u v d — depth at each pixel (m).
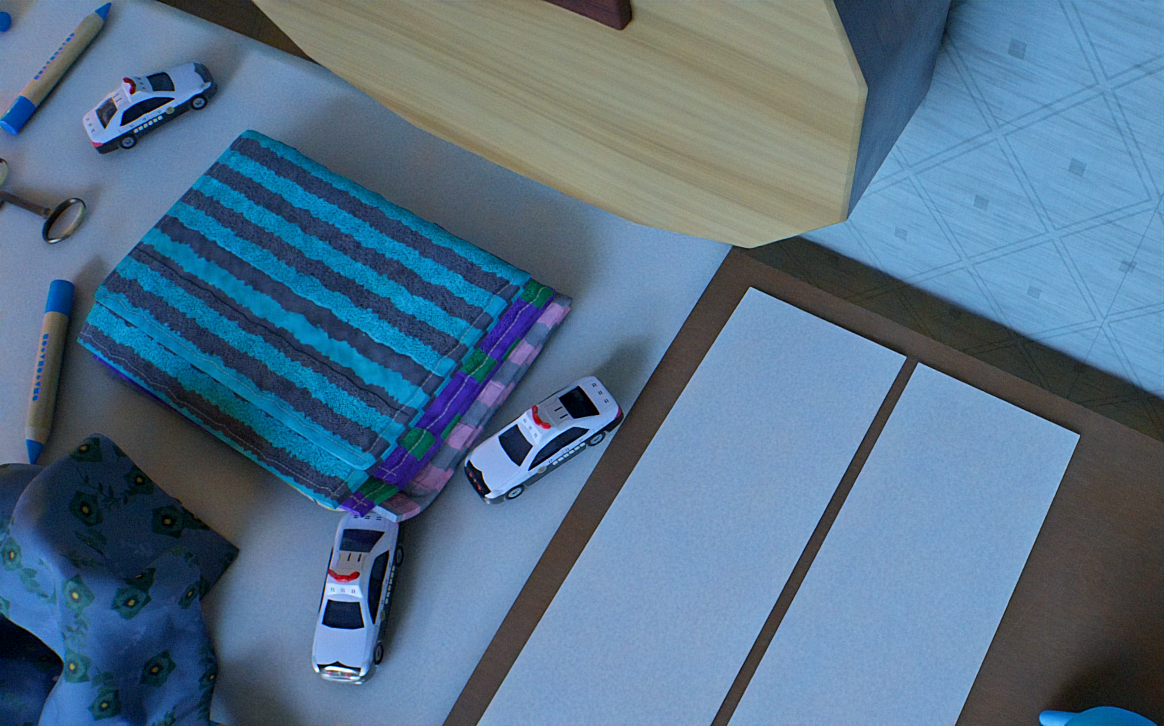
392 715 0.524
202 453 0.567
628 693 0.546
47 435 0.550
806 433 0.623
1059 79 0.500
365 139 0.672
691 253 0.667
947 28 0.501
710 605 0.572
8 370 0.568
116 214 0.623
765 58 0.376
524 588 0.563
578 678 0.546
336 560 0.526
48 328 0.569
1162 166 0.520
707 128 0.425
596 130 0.458
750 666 0.563
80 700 0.458
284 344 0.569
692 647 0.561
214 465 0.565
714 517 0.594
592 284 0.648
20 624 0.473
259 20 0.753
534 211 0.665
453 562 0.563
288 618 0.536
